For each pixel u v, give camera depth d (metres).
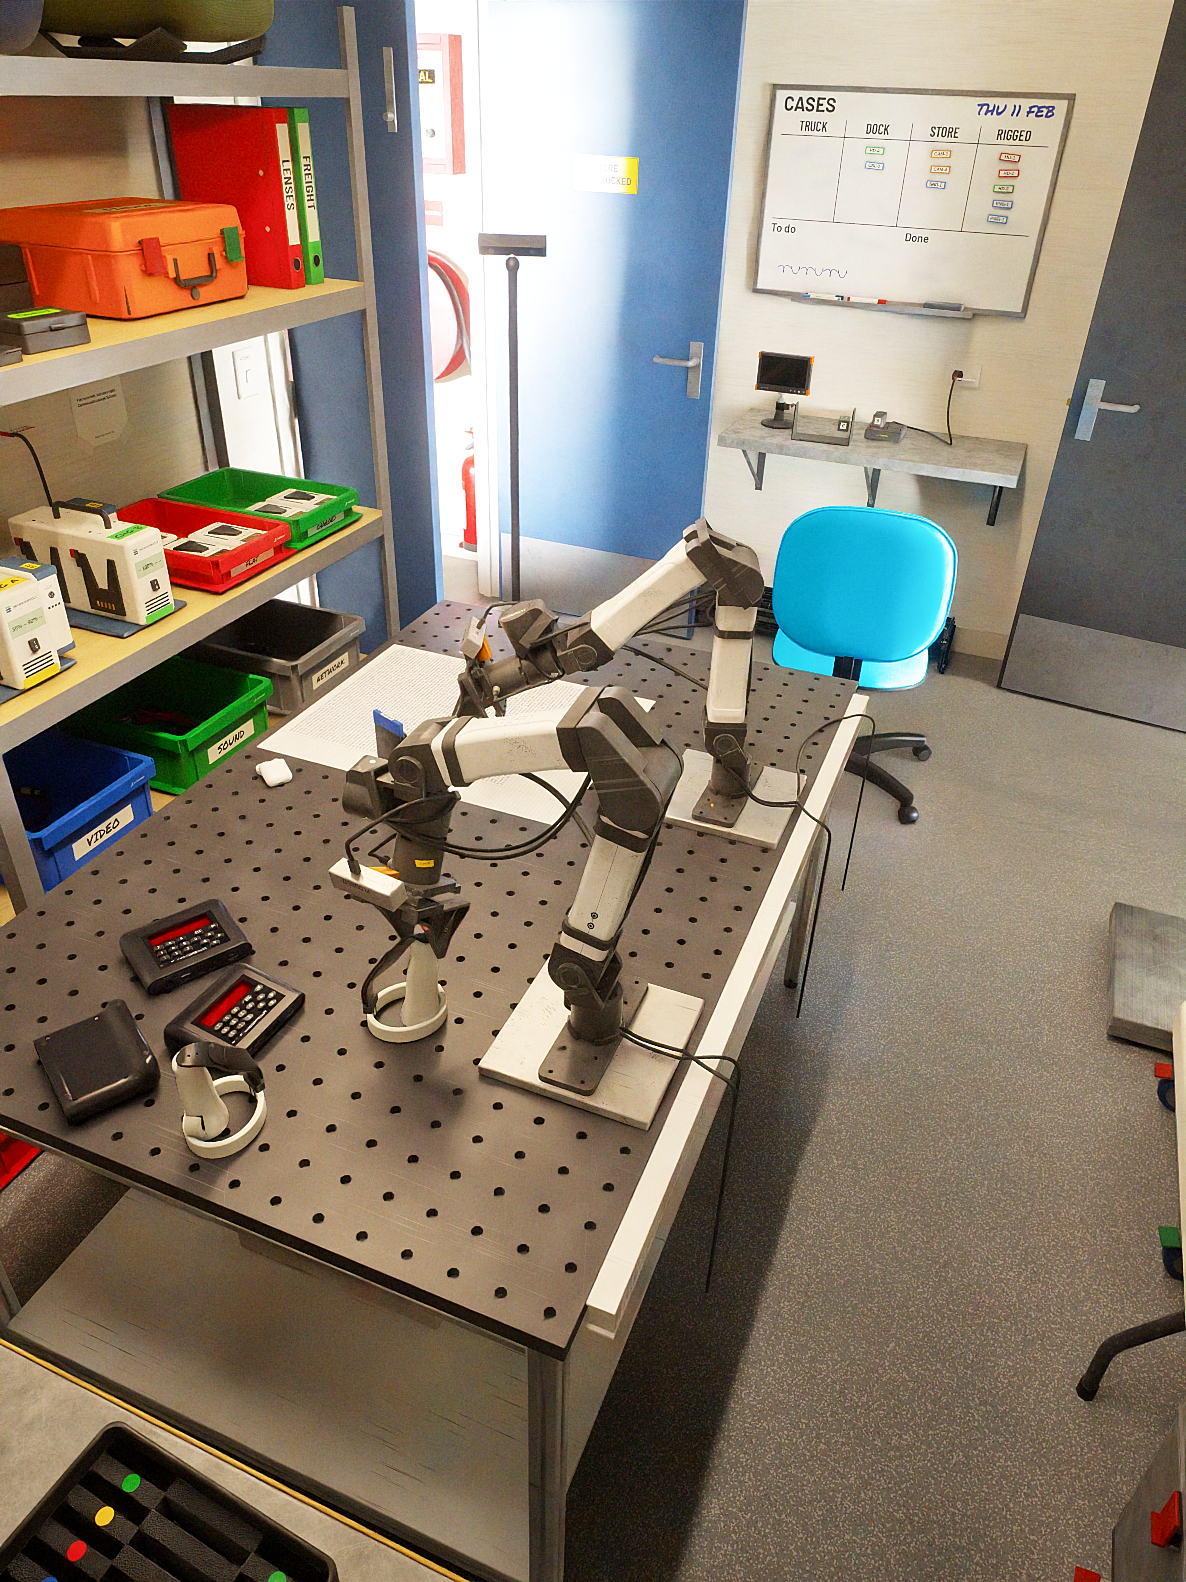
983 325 3.601
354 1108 1.238
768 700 2.093
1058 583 3.639
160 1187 1.161
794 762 1.903
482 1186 1.155
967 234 3.478
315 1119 1.223
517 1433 1.496
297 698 2.521
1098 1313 1.912
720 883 1.607
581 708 1.087
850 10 3.320
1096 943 2.752
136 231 1.836
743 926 1.526
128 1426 0.791
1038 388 3.630
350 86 2.105
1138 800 3.321
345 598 3.219
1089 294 3.443
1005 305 3.535
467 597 4.474
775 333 3.867
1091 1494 1.664
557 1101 1.255
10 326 1.639
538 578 4.303
